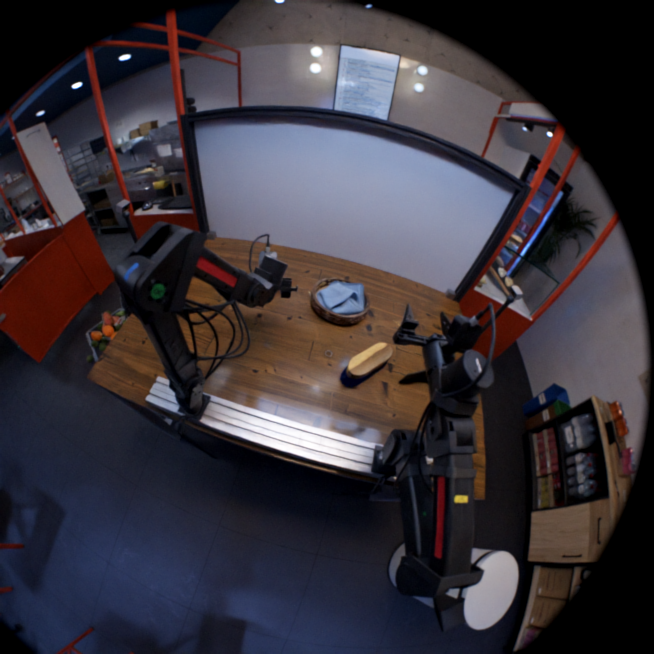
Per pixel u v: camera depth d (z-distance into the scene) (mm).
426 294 913
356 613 850
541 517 832
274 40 845
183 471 1296
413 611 809
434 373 328
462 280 832
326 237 940
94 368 667
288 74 1190
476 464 526
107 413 1455
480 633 579
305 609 882
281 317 793
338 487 1276
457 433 269
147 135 1762
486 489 1191
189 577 958
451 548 198
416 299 887
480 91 664
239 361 696
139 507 1149
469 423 273
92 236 1735
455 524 213
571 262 1067
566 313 1208
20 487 1040
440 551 212
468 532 205
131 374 661
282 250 1024
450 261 797
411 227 756
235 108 506
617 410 508
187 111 637
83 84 799
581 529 451
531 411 1402
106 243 2827
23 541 822
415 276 936
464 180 505
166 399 581
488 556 492
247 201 885
